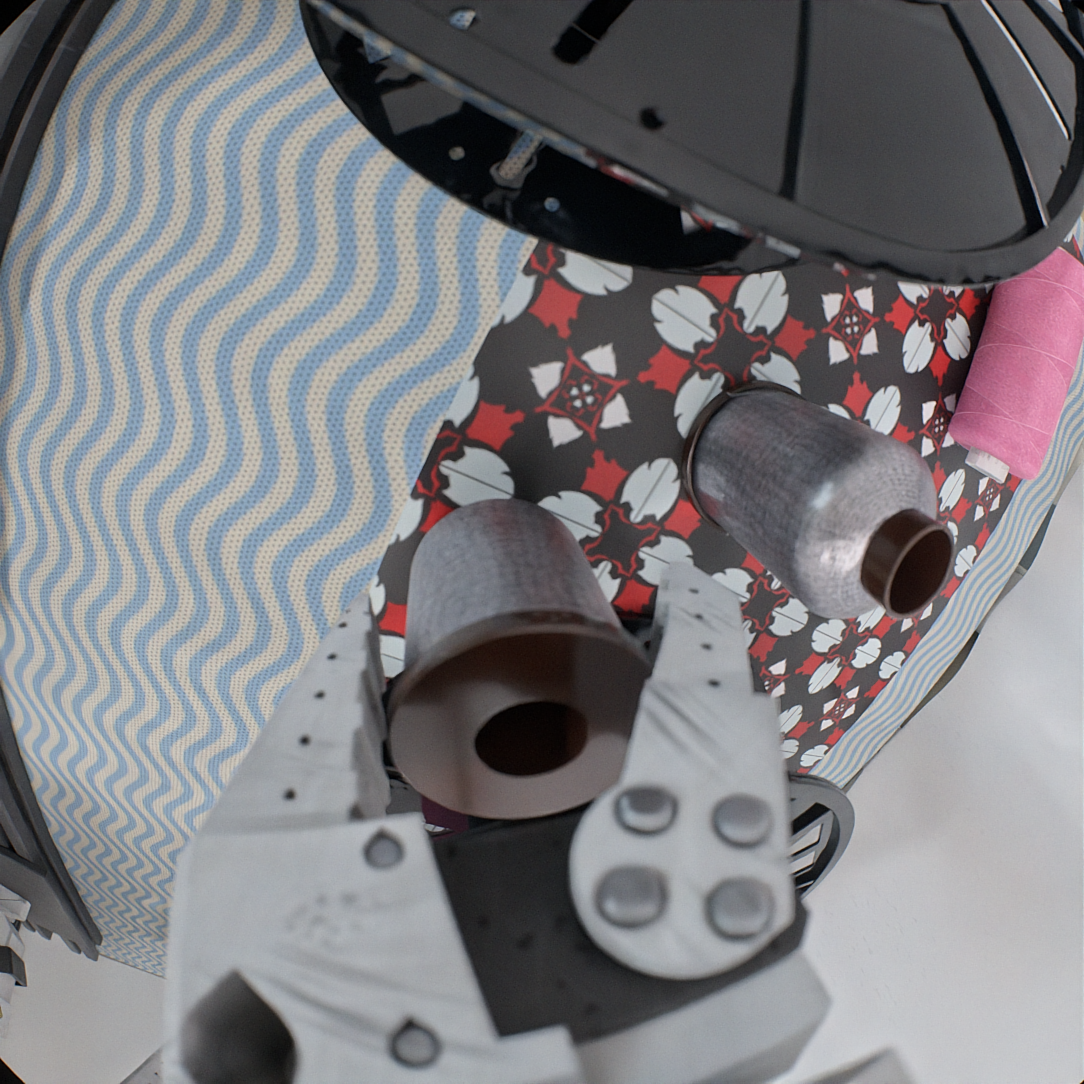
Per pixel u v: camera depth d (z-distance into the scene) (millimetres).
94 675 142
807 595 104
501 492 142
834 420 107
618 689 83
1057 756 172
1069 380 114
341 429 126
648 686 62
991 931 149
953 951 165
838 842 148
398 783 183
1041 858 149
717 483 131
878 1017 178
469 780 87
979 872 175
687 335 131
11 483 104
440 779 86
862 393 149
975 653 243
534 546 102
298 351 114
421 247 109
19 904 154
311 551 140
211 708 158
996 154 51
